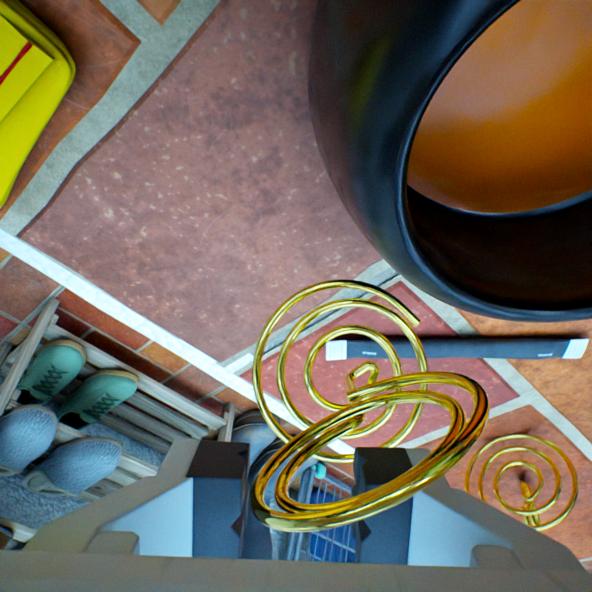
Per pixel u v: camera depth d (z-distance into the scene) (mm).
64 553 56
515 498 337
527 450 275
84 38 148
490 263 149
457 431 85
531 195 164
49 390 1109
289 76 153
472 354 228
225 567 54
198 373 1284
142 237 198
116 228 195
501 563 68
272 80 154
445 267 124
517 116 147
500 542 73
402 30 90
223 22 143
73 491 1010
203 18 144
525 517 290
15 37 135
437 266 121
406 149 99
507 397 260
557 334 226
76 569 53
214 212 188
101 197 186
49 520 1144
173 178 179
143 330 237
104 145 171
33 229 197
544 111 146
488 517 79
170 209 188
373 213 113
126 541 69
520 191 164
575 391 254
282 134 166
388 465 95
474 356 229
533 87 141
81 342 1114
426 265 118
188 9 143
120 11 144
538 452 271
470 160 157
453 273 126
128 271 210
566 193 163
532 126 149
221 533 90
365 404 115
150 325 234
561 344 224
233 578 52
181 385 1322
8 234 201
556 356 230
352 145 107
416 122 95
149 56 152
